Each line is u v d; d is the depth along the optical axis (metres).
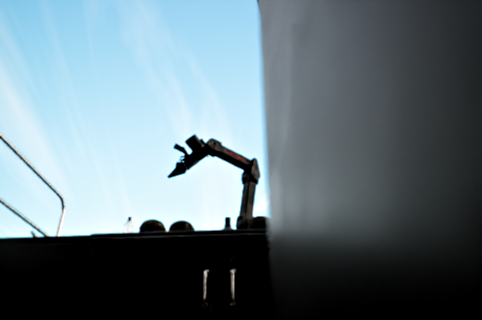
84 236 1.599
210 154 1.893
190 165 1.808
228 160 1.923
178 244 1.547
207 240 1.543
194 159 1.804
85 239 1.593
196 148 1.802
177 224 1.670
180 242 1.545
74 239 1.595
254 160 1.967
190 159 1.802
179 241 1.546
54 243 1.589
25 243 1.595
